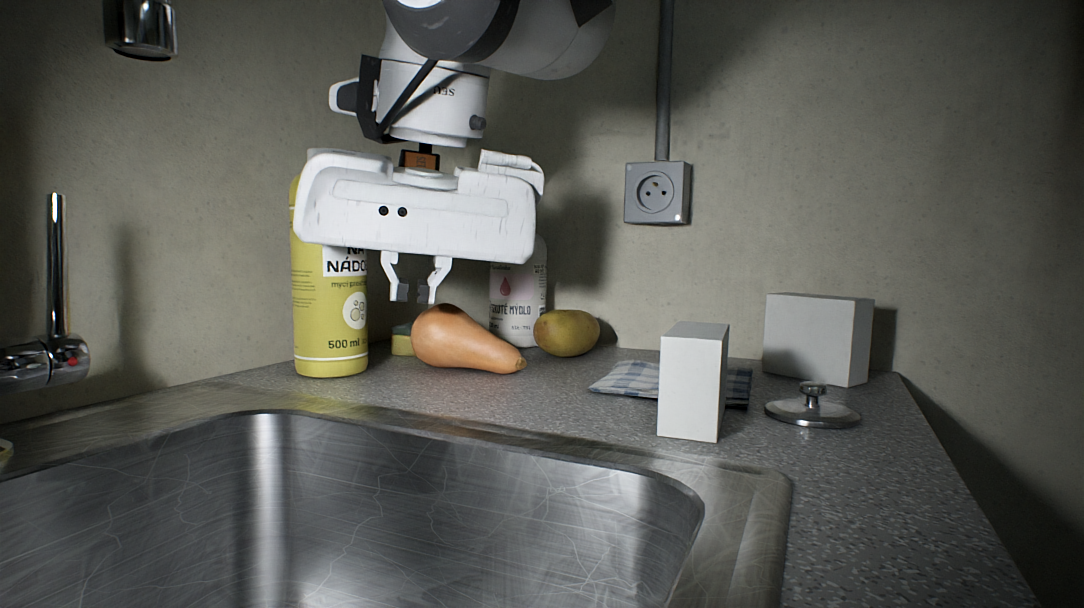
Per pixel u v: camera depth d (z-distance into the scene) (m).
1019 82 0.599
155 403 0.486
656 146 0.737
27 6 0.437
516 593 0.399
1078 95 0.582
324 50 0.696
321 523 0.467
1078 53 0.579
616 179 0.777
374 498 0.445
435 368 0.644
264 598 0.478
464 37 0.346
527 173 0.534
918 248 0.650
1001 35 0.601
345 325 0.588
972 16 0.609
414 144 0.860
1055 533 0.628
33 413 0.458
